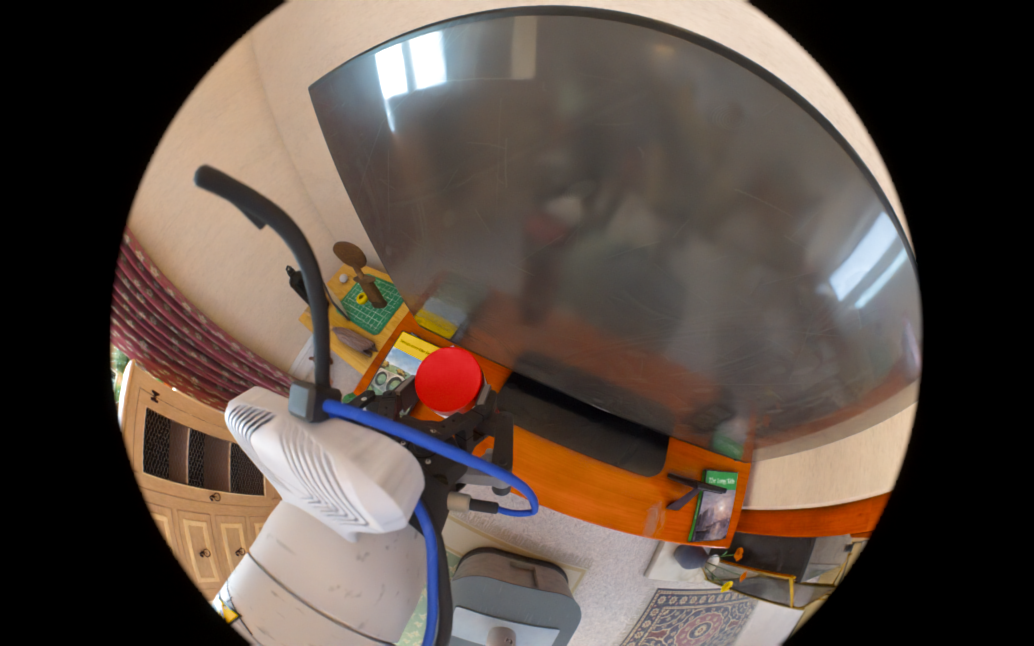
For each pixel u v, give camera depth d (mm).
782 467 330
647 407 362
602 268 191
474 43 71
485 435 177
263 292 720
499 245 223
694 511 388
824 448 209
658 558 660
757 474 415
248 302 651
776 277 103
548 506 427
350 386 1107
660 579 598
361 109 127
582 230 169
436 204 208
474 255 252
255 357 684
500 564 625
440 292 359
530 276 241
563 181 142
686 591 548
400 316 818
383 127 143
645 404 357
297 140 456
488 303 323
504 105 108
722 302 149
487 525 823
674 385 274
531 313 296
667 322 200
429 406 200
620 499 426
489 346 449
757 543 398
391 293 867
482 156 148
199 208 256
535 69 81
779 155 50
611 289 205
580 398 462
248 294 640
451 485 112
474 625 392
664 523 385
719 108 55
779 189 64
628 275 183
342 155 183
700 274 144
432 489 95
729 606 388
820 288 78
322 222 899
